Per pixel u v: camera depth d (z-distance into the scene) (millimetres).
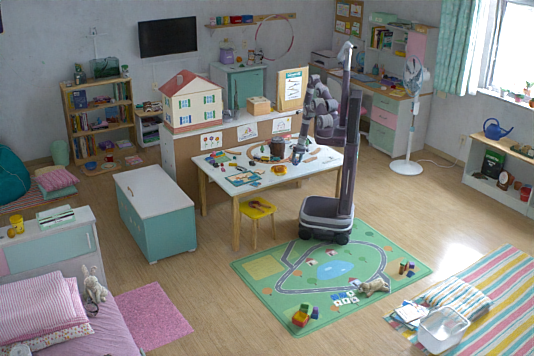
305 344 3015
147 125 5562
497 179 4825
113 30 5194
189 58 5806
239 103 5914
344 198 3851
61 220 2416
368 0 6036
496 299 3352
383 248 3953
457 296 3268
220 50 5889
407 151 5219
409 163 5298
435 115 5554
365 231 4182
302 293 3454
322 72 6614
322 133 3507
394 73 5935
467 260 3796
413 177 5126
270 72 6531
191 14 5601
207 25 5702
